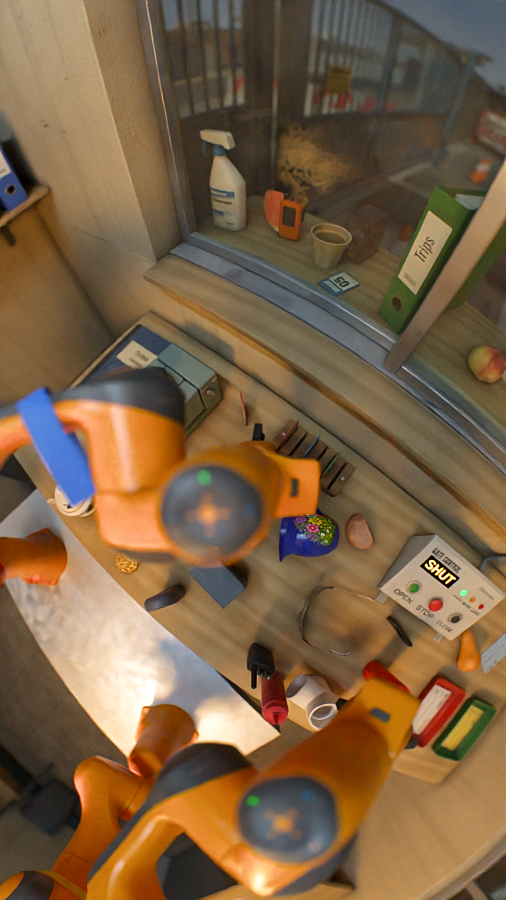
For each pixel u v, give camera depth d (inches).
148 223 20.48
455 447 18.96
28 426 8.16
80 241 30.32
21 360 45.72
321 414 28.74
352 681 22.79
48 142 14.62
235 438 30.11
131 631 28.18
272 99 39.66
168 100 11.15
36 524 31.58
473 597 21.33
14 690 43.29
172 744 19.57
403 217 90.17
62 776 36.18
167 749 18.46
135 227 21.28
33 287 38.44
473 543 25.88
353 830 3.12
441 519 27.44
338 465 27.60
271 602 25.44
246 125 44.36
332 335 21.35
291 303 22.32
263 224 26.55
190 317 30.19
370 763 5.23
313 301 21.92
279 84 35.42
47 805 26.06
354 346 21.06
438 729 19.20
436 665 22.71
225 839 4.00
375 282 23.80
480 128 142.25
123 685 26.06
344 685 22.70
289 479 12.75
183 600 25.48
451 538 26.74
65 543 31.00
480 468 18.46
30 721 40.93
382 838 14.41
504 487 17.99
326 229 22.36
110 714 24.68
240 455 8.51
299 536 23.56
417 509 27.76
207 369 25.78
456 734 19.39
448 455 18.78
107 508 9.05
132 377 9.09
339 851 3.17
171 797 5.43
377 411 19.76
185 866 24.07
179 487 7.37
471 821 9.71
